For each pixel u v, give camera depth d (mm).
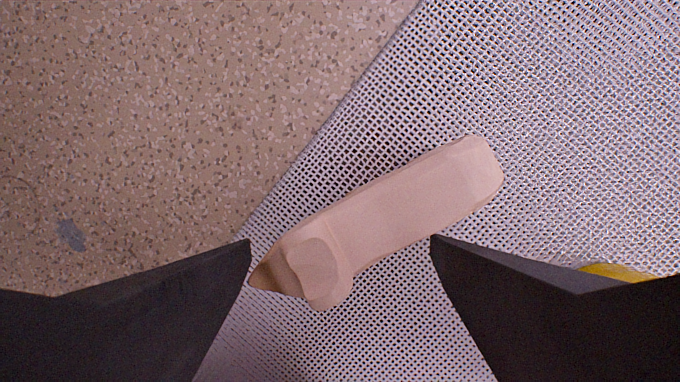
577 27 123
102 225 156
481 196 85
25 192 158
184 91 145
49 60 151
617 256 132
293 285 81
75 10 147
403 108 136
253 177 146
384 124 137
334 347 147
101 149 152
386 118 137
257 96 142
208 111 145
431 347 143
